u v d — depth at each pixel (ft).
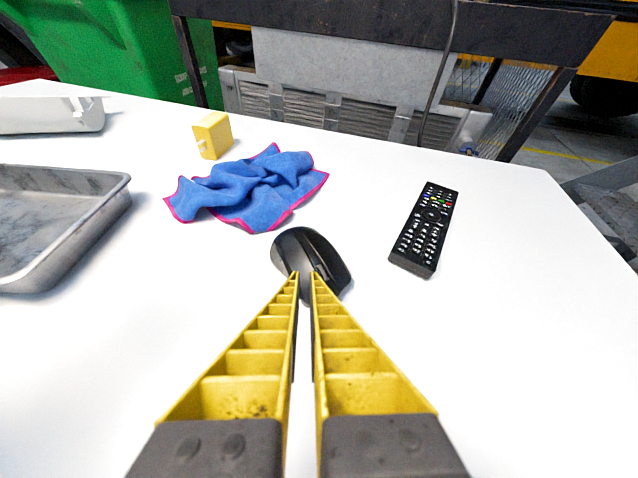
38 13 2.512
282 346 0.295
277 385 0.215
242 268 0.835
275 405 0.218
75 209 0.966
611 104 10.659
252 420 0.171
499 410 0.591
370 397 0.223
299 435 0.529
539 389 0.632
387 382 0.221
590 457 0.540
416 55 1.618
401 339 0.699
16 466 0.465
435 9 1.425
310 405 0.570
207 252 0.873
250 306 0.737
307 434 0.532
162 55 2.864
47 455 0.479
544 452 0.540
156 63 2.814
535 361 0.683
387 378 0.221
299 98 2.090
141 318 0.686
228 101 2.288
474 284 0.861
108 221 0.895
